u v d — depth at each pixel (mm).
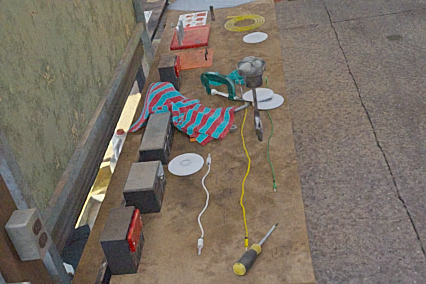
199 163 1720
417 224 2512
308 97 3717
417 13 4656
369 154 3034
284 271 1290
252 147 1777
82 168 1678
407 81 3679
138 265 1385
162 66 2168
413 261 2329
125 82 2262
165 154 1749
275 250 1354
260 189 1576
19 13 1334
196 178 1677
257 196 1550
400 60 3963
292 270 1289
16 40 1301
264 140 1802
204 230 1461
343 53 4231
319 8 5185
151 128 1845
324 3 5277
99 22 1943
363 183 2823
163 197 1620
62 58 1565
